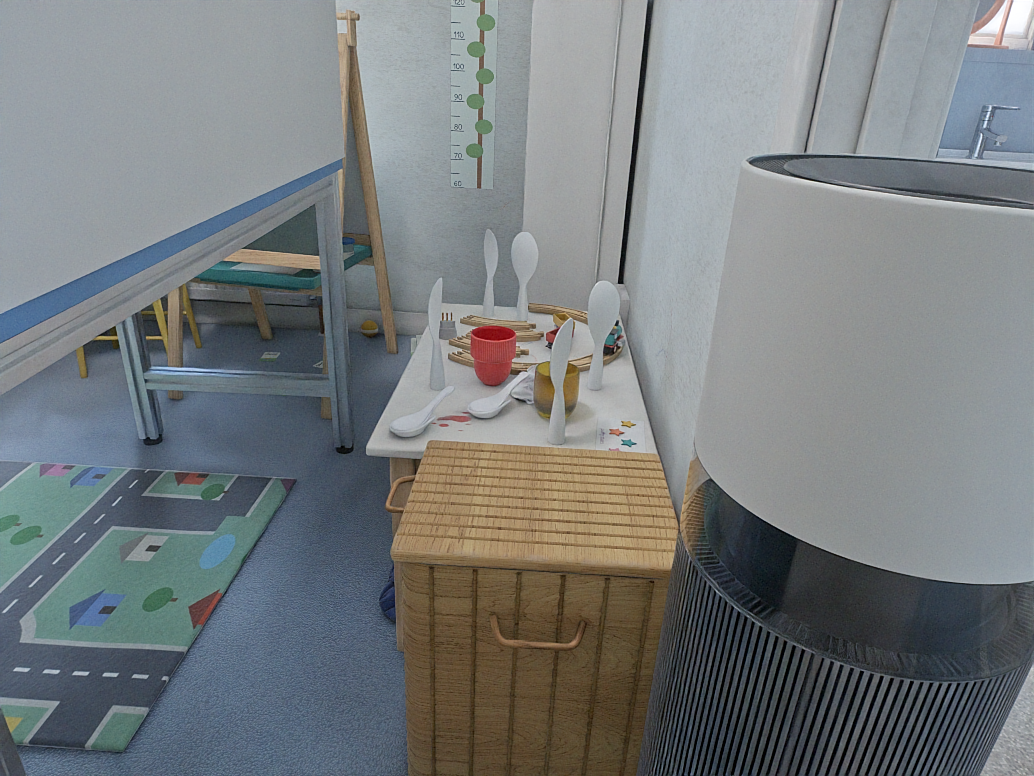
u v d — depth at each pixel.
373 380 2.418
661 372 1.243
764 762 0.453
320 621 1.363
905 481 0.347
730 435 0.420
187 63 0.882
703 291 0.957
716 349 0.438
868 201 0.318
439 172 2.586
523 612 0.837
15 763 0.648
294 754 1.099
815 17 0.565
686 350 1.045
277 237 2.065
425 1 2.354
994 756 1.155
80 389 2.248
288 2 1.239
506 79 2.444
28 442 1.931
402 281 2.767
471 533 0.835
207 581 1.438
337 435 1.928
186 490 1.736
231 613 1.372
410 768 0.977
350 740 1.127
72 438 1.962
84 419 2.066
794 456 0.379
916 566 0.362
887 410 0.339
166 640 1.288
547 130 1.740
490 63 2.423
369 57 2.433
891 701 0.399
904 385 0.331
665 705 0.537
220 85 0.980
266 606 1.394
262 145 1.146
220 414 2.135
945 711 0.403
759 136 0.743
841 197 0.327
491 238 1.613
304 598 1.420
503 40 2.393
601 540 0.834
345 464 1.902
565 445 1.114
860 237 0.324
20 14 0.590
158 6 0.807
